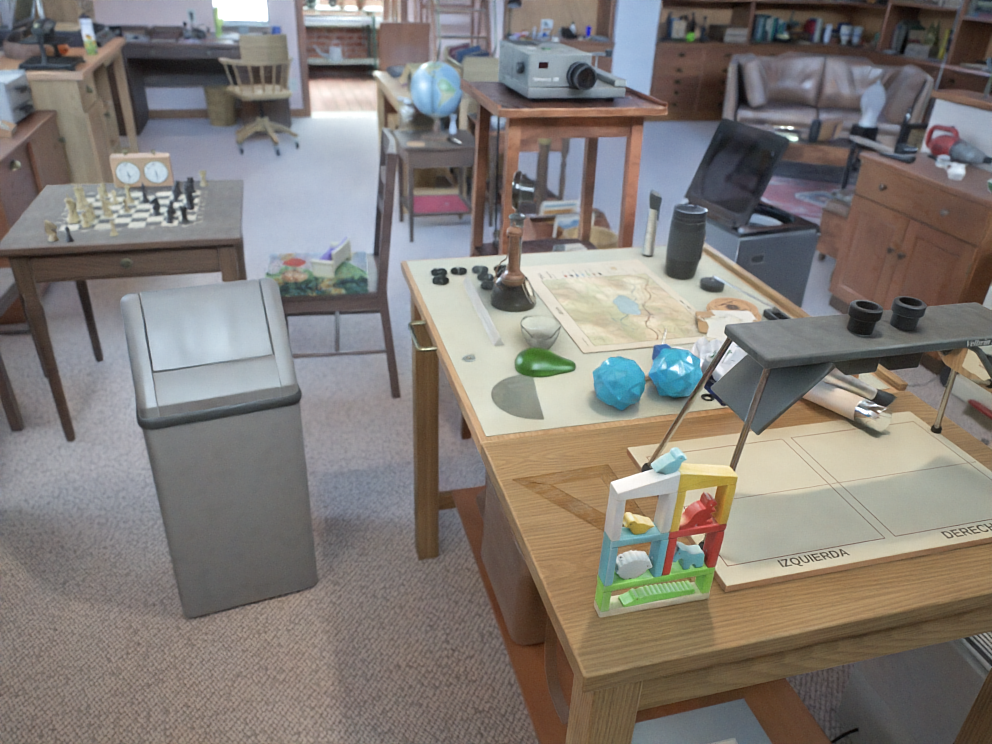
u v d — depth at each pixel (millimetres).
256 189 5431
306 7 9349
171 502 1835
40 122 3786
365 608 2088
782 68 7125
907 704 1592
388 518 2415
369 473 2613
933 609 944
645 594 903
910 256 3442
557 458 1172
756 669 954
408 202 4498
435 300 1666
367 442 2772
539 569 963
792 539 1013
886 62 7697
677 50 7856
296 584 2103
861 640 985
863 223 3699
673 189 5872
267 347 1819
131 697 1820
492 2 7169
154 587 2124
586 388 1361
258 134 6904
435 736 1762
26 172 3565
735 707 1539
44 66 4002
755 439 1218
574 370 1417
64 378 3077
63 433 2746
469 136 4627
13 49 4306
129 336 1730
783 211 3156
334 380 3148
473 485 2578
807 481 1126
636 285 1779
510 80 2095
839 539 1017
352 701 1834
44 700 1804
